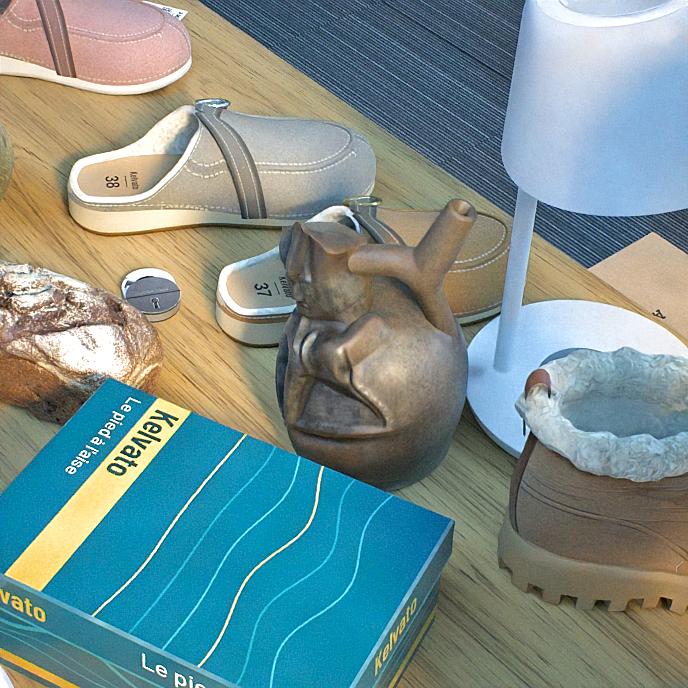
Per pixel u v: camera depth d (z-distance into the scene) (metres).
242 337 1.143
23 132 1.347
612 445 0.861
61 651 0.874
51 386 1.035
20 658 0.907
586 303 1.181
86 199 1.217
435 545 0.876
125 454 0.920
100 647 0.838
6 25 1.370
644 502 0.902
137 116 1.374
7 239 1.234
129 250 1.231
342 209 1.145
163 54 1.377
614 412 0.946
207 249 1.236
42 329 1.016
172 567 0.857
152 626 0.825
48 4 1.363
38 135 1.345
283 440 1.079
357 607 0.841
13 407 1.092
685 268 1.352
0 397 1.077
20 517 0.878
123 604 0.835
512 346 1.101
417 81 2.889
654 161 0.866
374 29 3.024
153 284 1.182
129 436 0.931
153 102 1.392
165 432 0.934
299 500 0.898
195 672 0.808
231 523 0.883
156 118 1.373
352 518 0.889
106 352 1.009
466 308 1.162
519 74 0.914
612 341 1.149
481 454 1.078
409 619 0.866
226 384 1.119
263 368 1.134
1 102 1.381
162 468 0.913
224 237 1.249
